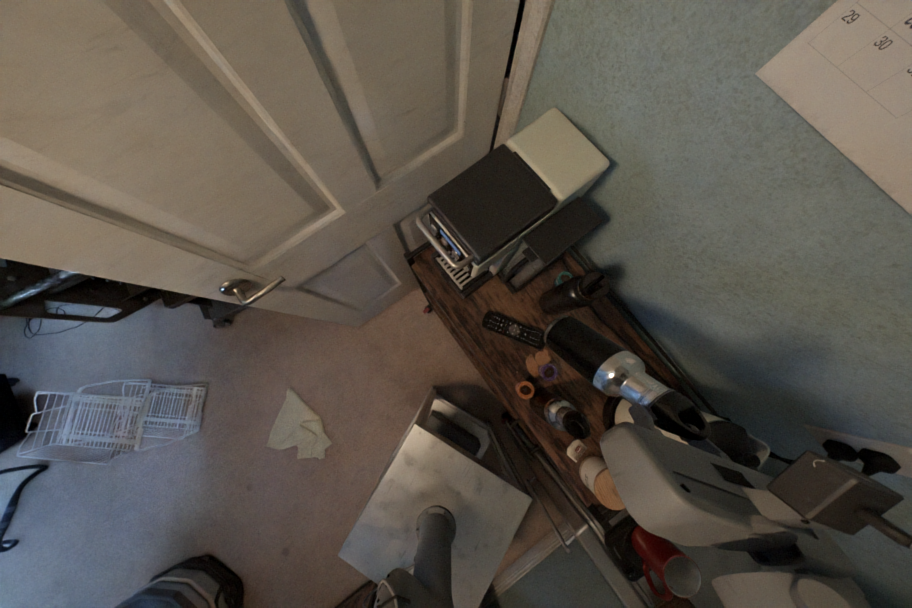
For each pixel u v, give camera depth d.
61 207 0.308
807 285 0.354
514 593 1.210
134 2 0.230
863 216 0.280
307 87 0.357
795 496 0.166
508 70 1.823
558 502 0.736
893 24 0.208
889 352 0.327
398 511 0.737
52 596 1.351
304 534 1.378
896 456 0.383
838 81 0.242
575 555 1.187
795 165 0.299
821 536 0.202
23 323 1.588
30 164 0.272
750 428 0.590
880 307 0.310
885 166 0.247
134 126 0.290
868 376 0.358
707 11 0.285
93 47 0.234
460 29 0.428
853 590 0.147
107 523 1.402
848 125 0.251
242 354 1.536
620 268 0.629
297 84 0.347
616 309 0.681
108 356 1.547
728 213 0.380
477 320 0.682
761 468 0.637
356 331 1.546
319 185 0.516
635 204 0.495
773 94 0.282
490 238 0.406
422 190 0.735
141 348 1.551
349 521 1.384
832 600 0.135
